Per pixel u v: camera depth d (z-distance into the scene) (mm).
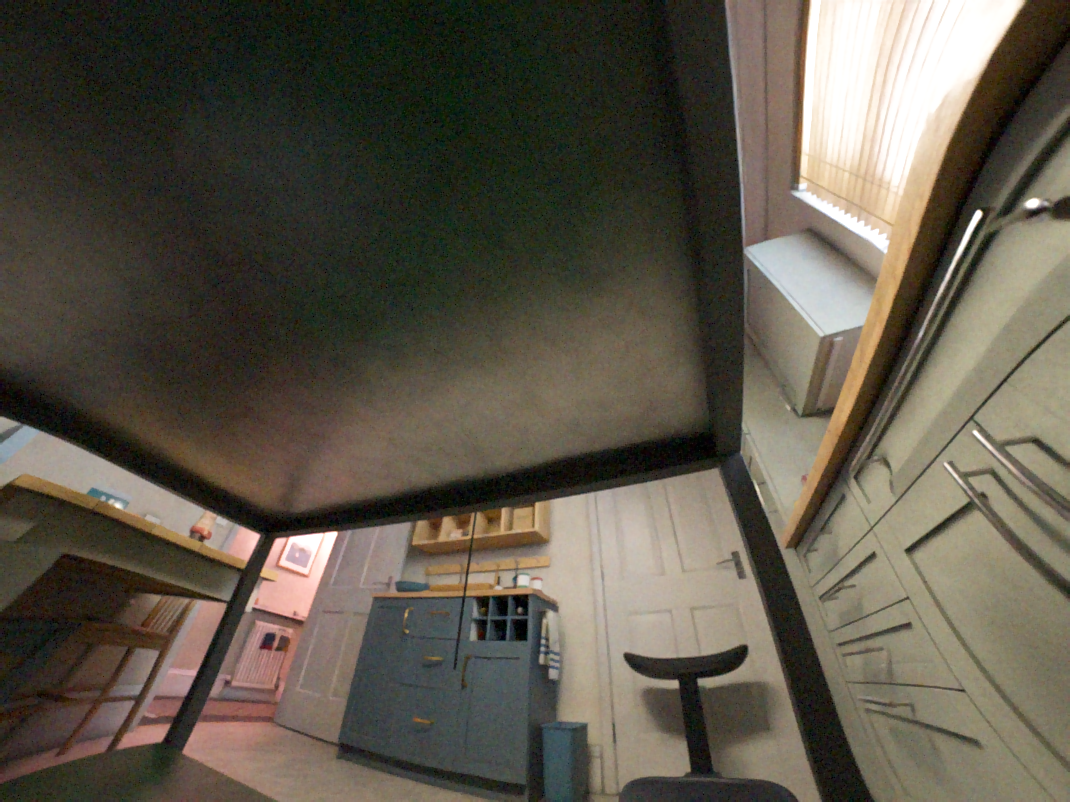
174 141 278
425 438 648
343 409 590
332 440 668
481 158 302
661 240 354
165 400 594
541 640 1591
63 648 1284
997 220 251
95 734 1292
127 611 1428
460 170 310
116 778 516
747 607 1570
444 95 264
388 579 2398
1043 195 245
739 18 1256
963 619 414
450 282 401
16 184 306
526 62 246
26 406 613
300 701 2014
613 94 261
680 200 322
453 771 1275
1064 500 248
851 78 959
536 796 1194
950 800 523
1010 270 278
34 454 1343
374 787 1181
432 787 1267
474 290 408
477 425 610
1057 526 282
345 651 2151
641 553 1972
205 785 508
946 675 454
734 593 1635
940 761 517
